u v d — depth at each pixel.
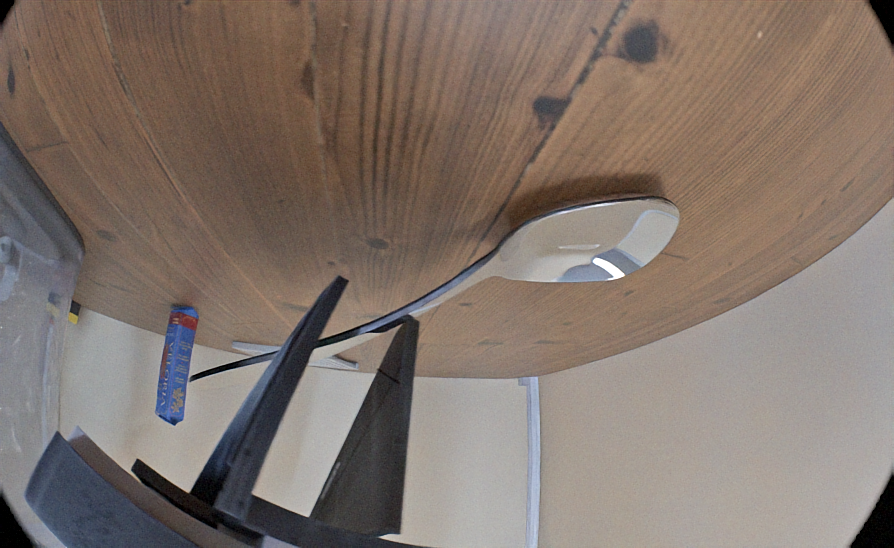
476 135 0.070
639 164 0.073
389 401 0.077
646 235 0.095
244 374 0.097
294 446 0.460
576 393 0.466
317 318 0.078
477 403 0.575
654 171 0.075
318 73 0.053
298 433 0.474
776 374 0.146
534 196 0.090
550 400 0.540
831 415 0.069
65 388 0.295
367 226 0.106
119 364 0.402
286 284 0.158
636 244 0.102
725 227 0.096
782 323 0.152
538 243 0.107
